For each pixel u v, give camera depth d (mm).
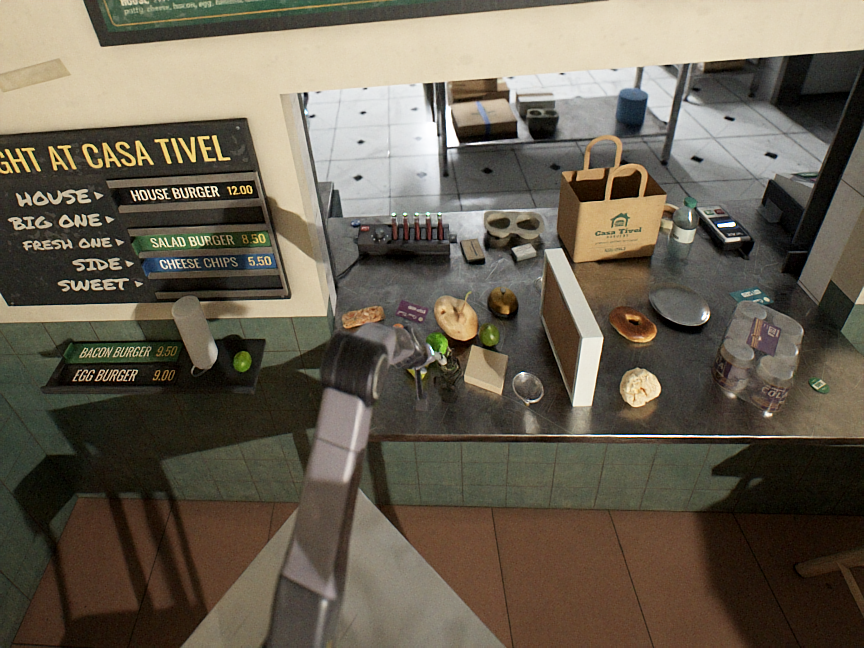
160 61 1026
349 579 933
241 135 1077
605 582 1582
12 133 1141
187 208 1175
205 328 1283
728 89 3971
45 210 1223
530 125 3361
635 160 3354
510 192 3228
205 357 1302
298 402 1565
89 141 1113
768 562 1576
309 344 1426
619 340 1299
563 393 1201
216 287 1313
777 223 1612
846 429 1066
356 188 3453
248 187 1137
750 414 1113
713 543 1631
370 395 659
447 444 1619
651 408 1148
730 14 901
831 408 1104
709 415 1121
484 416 1177
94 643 1600
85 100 1085
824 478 1564
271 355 1462
